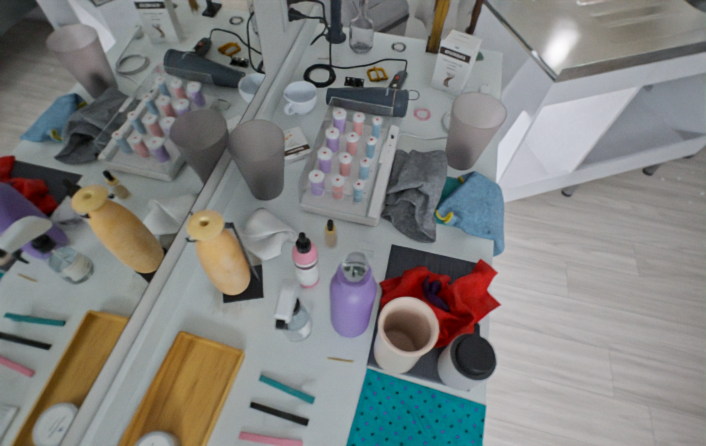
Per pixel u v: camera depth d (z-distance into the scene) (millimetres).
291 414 691
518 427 1464
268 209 937
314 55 1260
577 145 1647
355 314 643
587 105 1551
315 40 1210
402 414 702
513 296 1743
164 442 640
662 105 2042
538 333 1656
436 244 892
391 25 1775
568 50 1229
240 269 709
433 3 1890
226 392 697
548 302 1731
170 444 638
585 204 2021
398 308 661
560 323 1680
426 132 1083
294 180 985
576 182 1827
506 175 1840
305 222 918
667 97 2008
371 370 741
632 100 2139
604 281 1790
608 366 1587
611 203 2027
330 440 679
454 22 1967
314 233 903
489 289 835
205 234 596
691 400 1523
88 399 618
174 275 776
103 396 654
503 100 1434
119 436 677
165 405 701
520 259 1844
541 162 1883
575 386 1544
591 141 1574
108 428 660
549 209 2001
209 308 803
